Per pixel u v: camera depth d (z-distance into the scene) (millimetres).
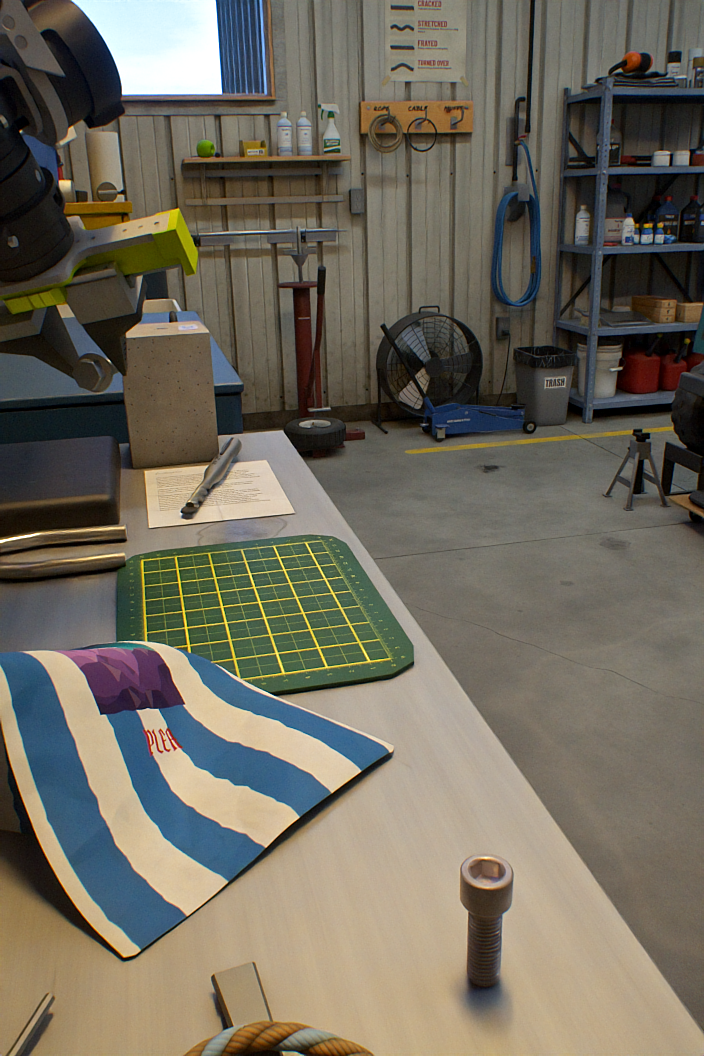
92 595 635
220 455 898
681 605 2555
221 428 1142
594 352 4473
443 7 4188
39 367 1273
